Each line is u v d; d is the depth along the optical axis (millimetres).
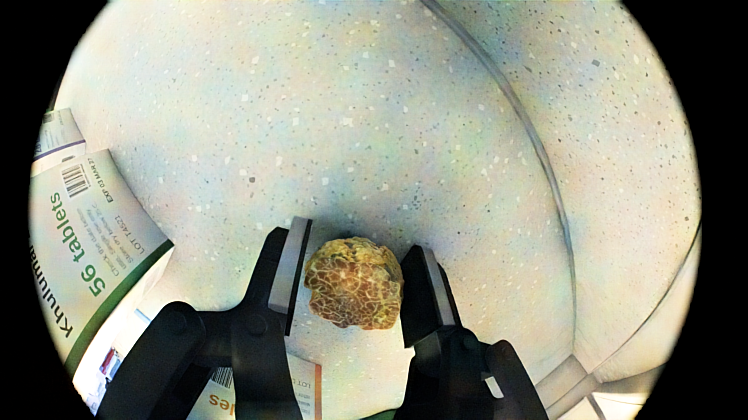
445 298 66
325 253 67
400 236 94
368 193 85
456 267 104
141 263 57
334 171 80
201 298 96
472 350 51
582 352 214
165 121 61
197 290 93
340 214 87
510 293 122
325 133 75
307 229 70
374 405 169
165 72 51
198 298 96
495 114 77
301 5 53
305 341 114
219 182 76
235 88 63
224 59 57
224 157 72
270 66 62
